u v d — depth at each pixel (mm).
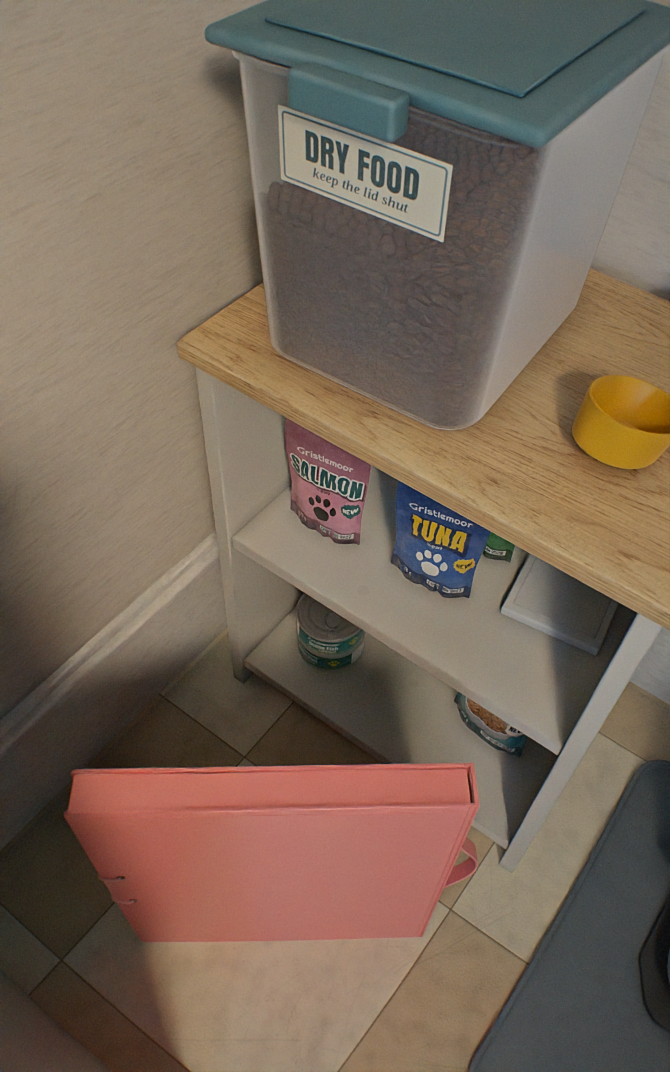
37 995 870
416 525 800
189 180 711
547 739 760
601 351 713
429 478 611
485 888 973
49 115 566
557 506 600
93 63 572
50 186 598
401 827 663
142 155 654
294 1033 866
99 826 638
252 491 872
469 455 628
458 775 655
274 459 877
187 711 1092
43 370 683
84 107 586
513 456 629
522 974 915
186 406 868
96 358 726
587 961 922
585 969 916
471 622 832
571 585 851
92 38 559
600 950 930
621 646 613
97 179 630
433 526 793
